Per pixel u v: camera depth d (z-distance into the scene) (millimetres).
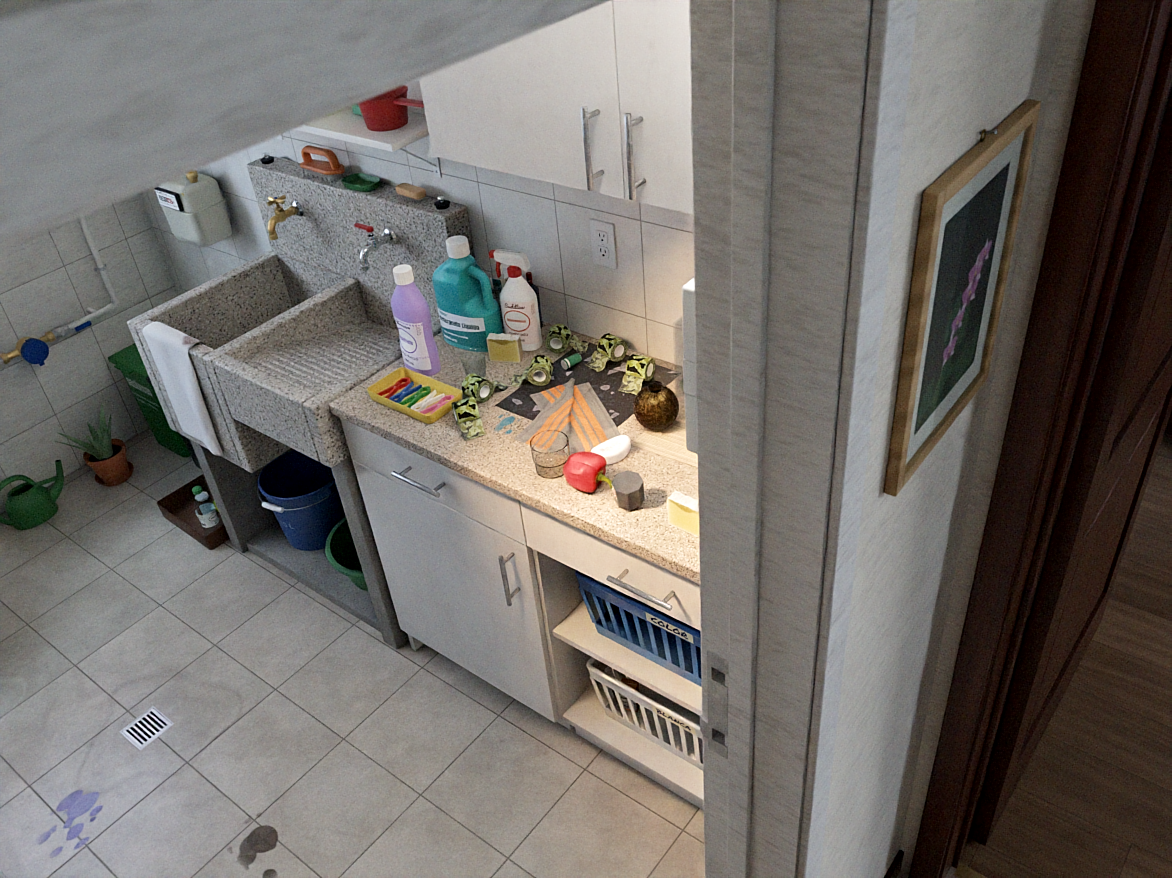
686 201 1704
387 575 2691
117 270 3663
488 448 2147
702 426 1085
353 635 2967
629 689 2311
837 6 743
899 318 1017
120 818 2521
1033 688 1941
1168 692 2553
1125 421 1775
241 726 2727
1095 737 2466
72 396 3681
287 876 2353
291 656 2920
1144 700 2540
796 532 1070
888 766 1767
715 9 807
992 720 1911
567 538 2033
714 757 1420
